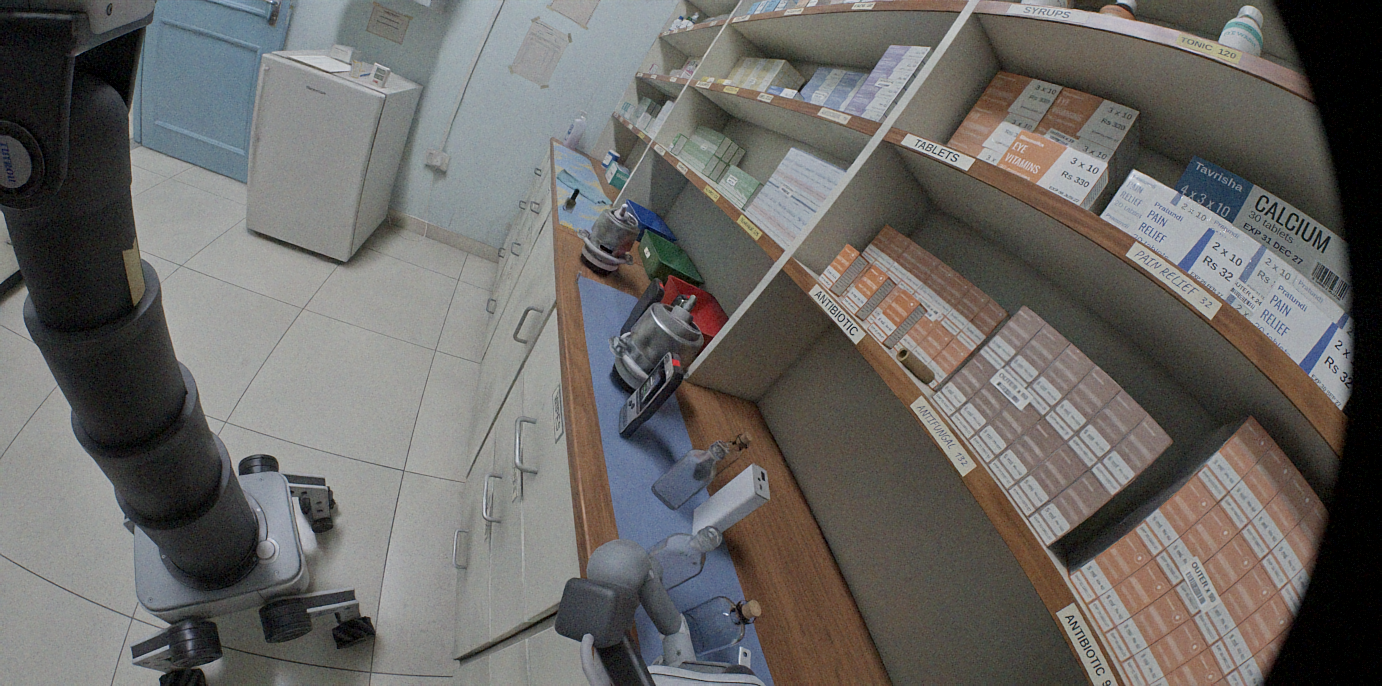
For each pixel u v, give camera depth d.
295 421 0.964
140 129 1.126
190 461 0.269
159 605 0.281
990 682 0.248
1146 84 0.169
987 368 0.282
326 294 1.390
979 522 0.344
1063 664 0.192
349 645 0.619
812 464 0.595
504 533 0.592
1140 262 0.159
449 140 1.814
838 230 0.515
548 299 0.783
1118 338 0.253
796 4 0.773
